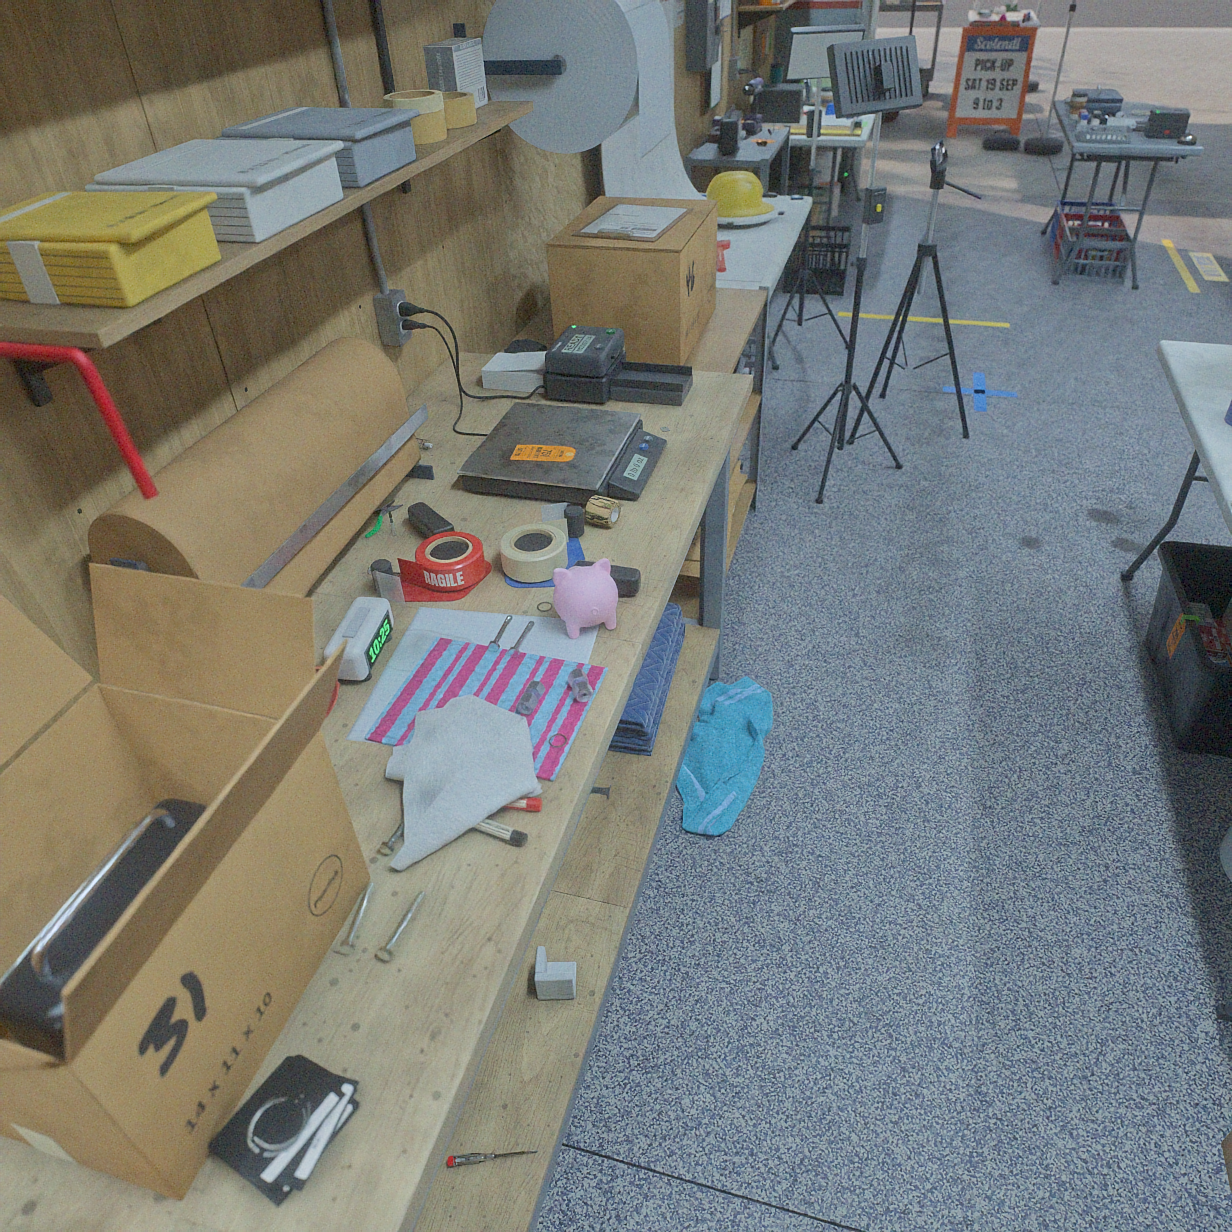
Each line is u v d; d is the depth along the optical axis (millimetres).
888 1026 1840
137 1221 810
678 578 2760
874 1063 1784
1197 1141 1645
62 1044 816
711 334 2626
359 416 1564
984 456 3620
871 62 2740
